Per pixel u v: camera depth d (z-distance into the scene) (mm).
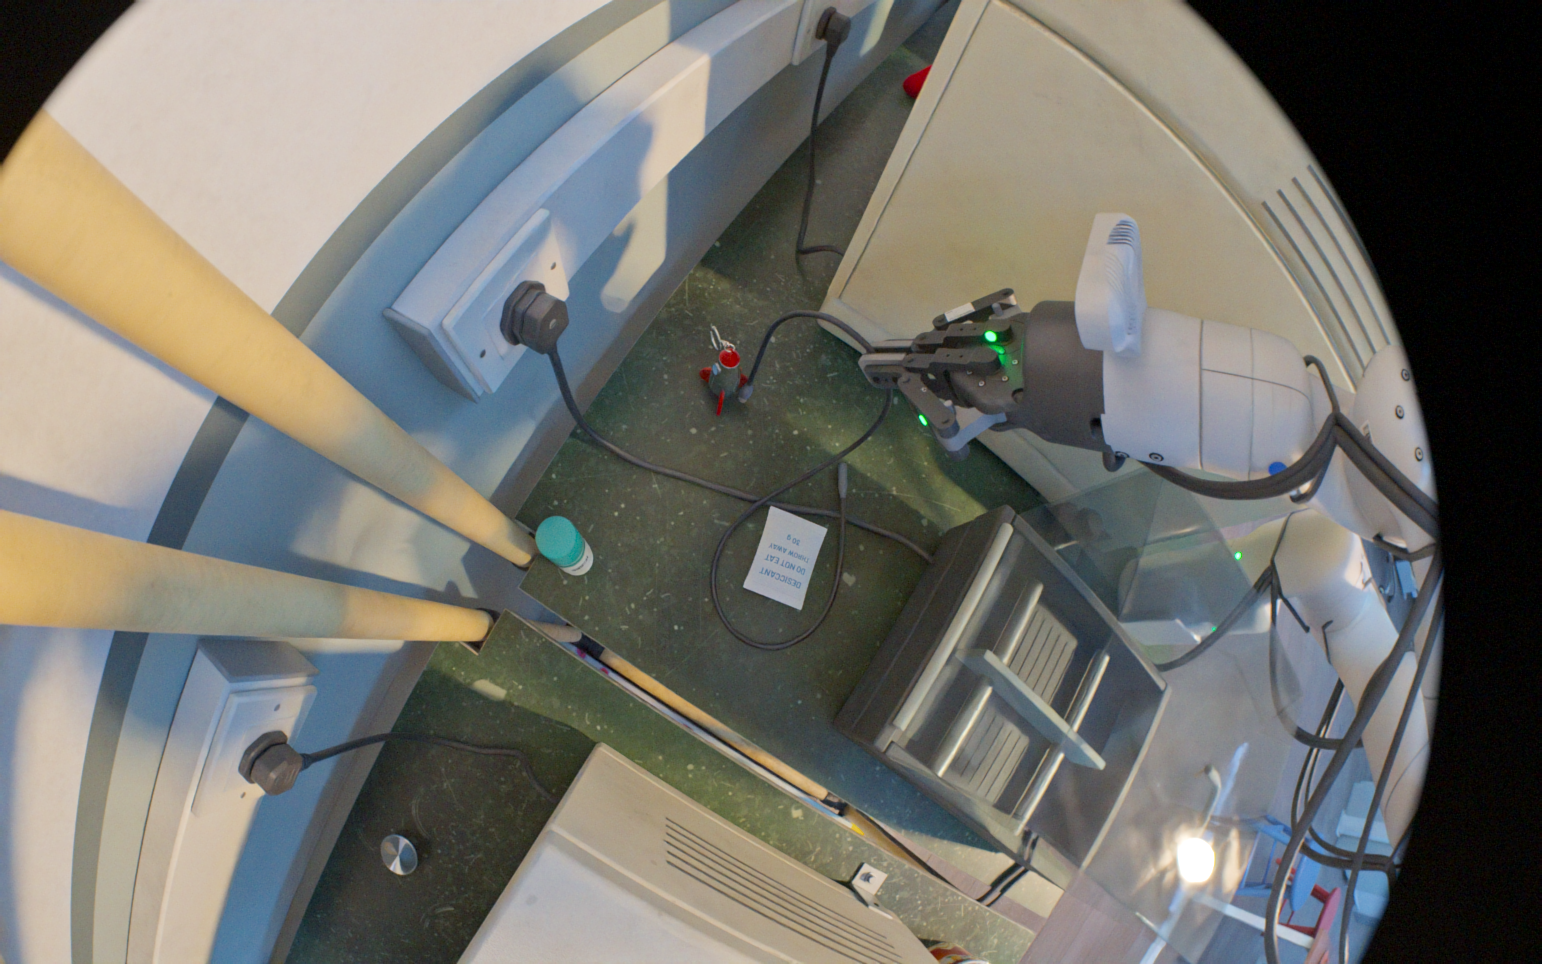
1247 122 69
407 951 471
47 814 139
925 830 482
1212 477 278
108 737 181
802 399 509
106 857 191
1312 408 102
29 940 115
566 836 244
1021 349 216
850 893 446
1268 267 123
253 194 130
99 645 161
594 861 232
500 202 249
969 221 276
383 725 574
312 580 230
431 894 476
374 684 499
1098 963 1202
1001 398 235
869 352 325
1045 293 283
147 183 85
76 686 151
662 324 513
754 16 265
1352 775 1220
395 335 266
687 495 502
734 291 516
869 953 304
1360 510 91
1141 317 159
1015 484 505
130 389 129
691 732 491
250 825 308
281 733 283
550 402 524
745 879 328
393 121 162
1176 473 184
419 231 228
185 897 245
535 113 230
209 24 58
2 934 92
